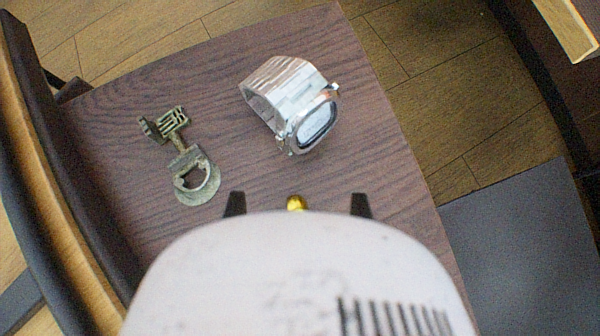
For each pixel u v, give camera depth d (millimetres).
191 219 199
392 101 1019
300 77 153
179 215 200
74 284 143
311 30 229
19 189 146
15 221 137
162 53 1087
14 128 170
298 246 51
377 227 61
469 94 1021
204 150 210
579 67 800
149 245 196
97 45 1114
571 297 438
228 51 227
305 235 54
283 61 168
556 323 430
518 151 971
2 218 156
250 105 212
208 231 60
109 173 208
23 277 137
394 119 211
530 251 461
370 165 205
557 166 492
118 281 159
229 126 213
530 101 1012
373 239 56
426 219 196
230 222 61
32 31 1161
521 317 437
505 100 1014
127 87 223
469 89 1025
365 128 210
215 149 210
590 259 451
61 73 1092
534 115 1000
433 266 57
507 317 438
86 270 149
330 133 210
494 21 1094
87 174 202
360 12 1104
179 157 202
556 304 437
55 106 215
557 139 977
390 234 60
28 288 135
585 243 458
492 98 1016
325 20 231
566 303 436
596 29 265
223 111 216
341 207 199
